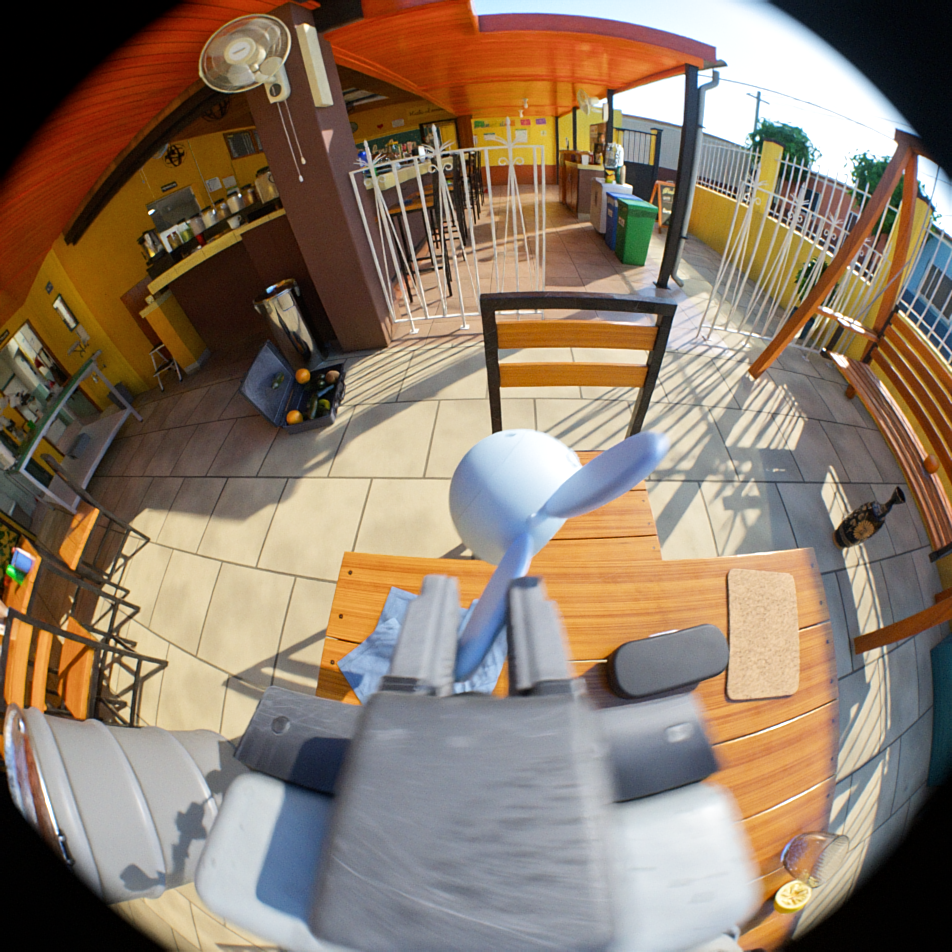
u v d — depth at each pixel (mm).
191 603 1146
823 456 1200
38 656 313
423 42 785
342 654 375
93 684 529
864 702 502
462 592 411
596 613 374
